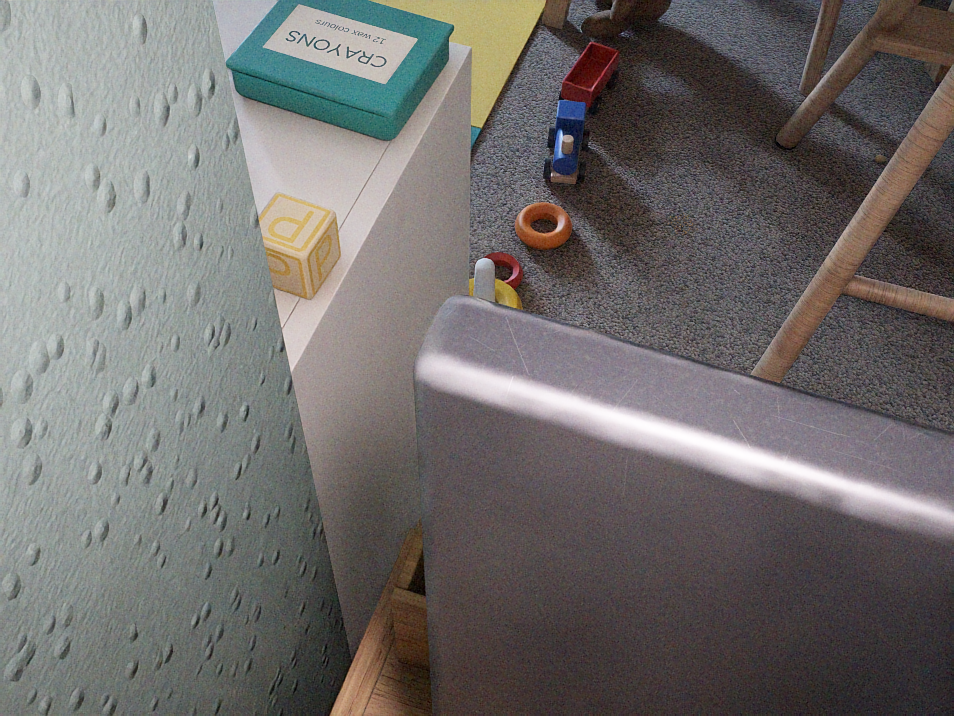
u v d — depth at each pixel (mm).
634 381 178
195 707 502
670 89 1693
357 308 700
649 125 1646
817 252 1505
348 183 703
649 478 181
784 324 1157
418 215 774
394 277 760
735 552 190
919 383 1381
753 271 1483
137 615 413
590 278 1471
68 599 359
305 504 574
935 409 1359
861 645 200
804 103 1526
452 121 790
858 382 1380
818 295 1113
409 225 759
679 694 246
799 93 1694
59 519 339
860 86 1706
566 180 1550
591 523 199
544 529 207
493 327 184
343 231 679
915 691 207
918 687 206
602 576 214
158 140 332
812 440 173
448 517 216
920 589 179
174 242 359
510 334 184
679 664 233
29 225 283
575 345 182
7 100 261
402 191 722
